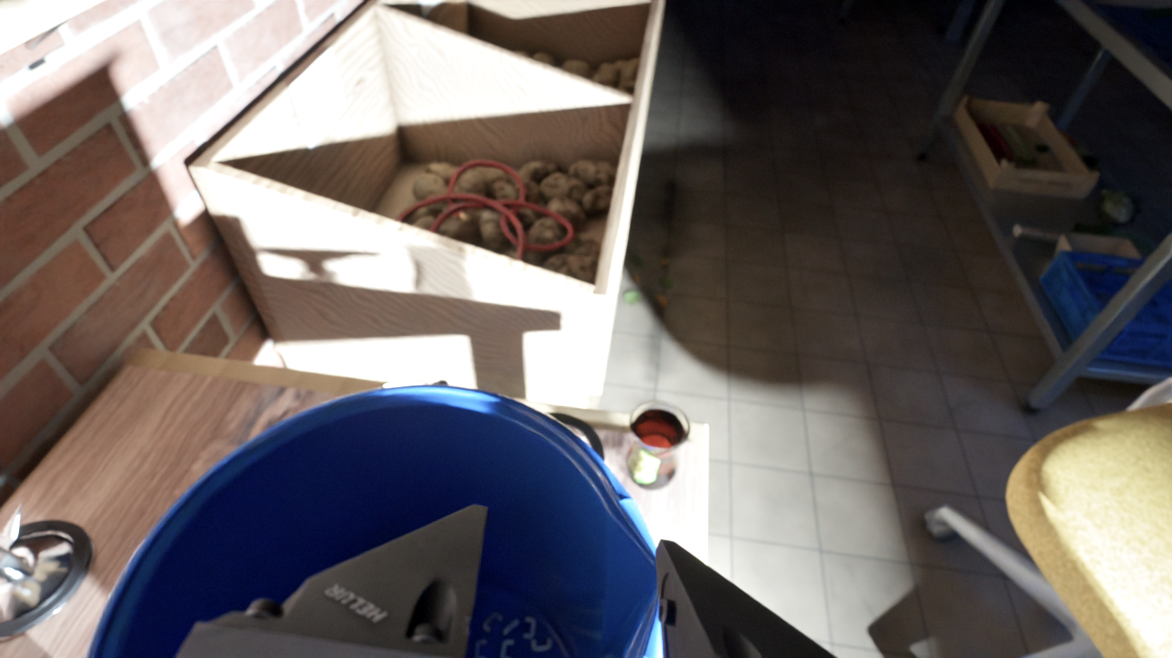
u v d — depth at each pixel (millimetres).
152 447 670
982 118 2426
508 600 566
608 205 1332
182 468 654
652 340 1840
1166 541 832
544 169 1364
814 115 2845
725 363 1789
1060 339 1621
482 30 1807
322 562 454
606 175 1349
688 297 1975
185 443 675
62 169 659
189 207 850
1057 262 1705
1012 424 1676
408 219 1235
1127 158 2680
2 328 619
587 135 1351
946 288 2050
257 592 404
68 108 659
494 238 1177
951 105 2421
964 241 2230
